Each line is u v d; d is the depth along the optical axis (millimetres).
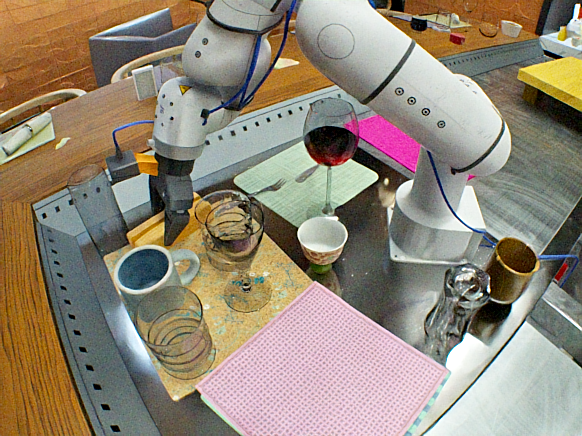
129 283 504
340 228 551
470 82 417
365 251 601
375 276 563
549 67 1055
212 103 491
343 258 591
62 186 631
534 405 408
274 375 446
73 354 396
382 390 425
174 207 522
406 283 551
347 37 294
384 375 440
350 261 586
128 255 490
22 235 534
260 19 380
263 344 474
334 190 713
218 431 395
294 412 409
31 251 507
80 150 723
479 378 451
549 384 426
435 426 409
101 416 346
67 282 509
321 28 295
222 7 373
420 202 543
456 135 341
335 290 546
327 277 564
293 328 492
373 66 307
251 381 440
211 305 526
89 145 736
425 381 429
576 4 1635
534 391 423
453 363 448
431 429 406
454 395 415
